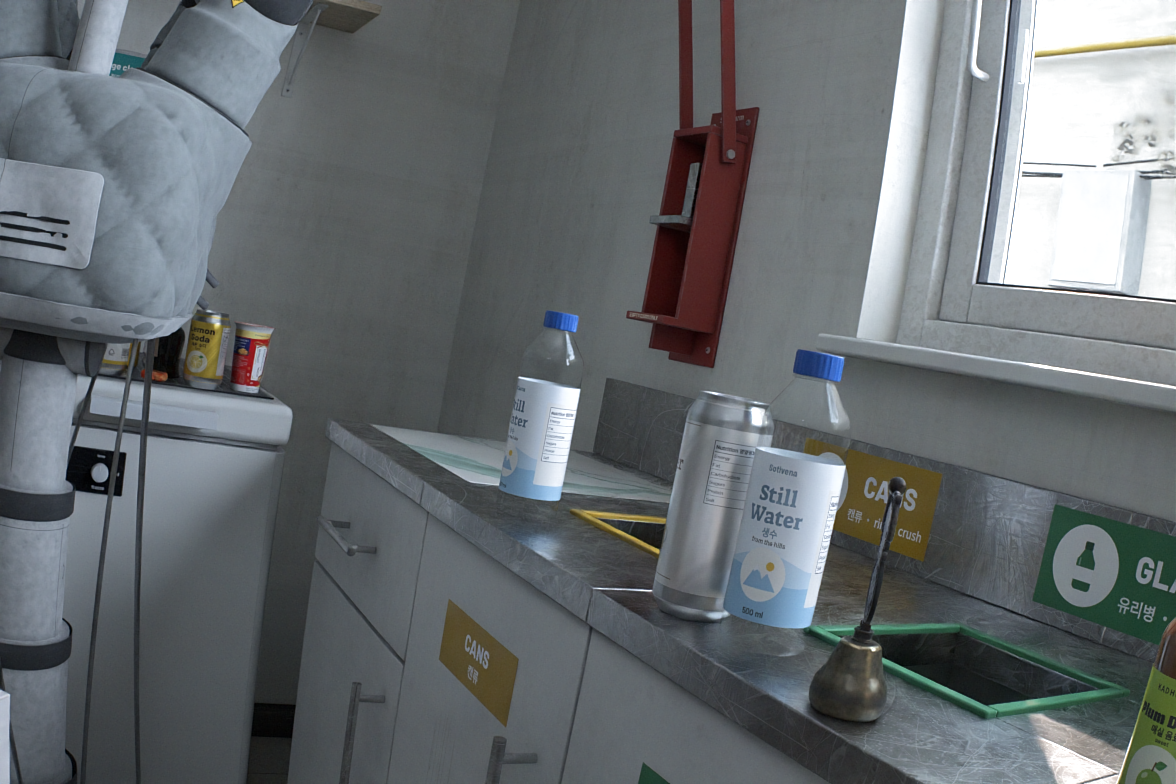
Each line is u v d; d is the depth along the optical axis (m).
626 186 1.832
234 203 2.175
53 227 0.941
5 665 1.059
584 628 0.831
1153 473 0.871
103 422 1.465
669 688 0.716
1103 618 0.879
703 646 0.692
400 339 2.400
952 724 0.592
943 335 1.229
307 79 2.209
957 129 1.252
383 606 1.259
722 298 1.522
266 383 2.265
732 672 0.643
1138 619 0.844
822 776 0.554
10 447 1.065
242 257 2.201
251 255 2.210
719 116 1.589
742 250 1.505
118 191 0.961
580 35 2.088
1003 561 1.001
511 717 0.921
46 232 0.940
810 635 0.769
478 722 0.980
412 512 1.209
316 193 2.259
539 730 0.872
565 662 0.850
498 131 2.403
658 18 1.812
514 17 2.415
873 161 1.277
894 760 0.518
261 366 1.656
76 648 1.474
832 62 1.369
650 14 1.840
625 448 1.686
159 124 0.972
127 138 0.954
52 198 0.936
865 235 1.277
